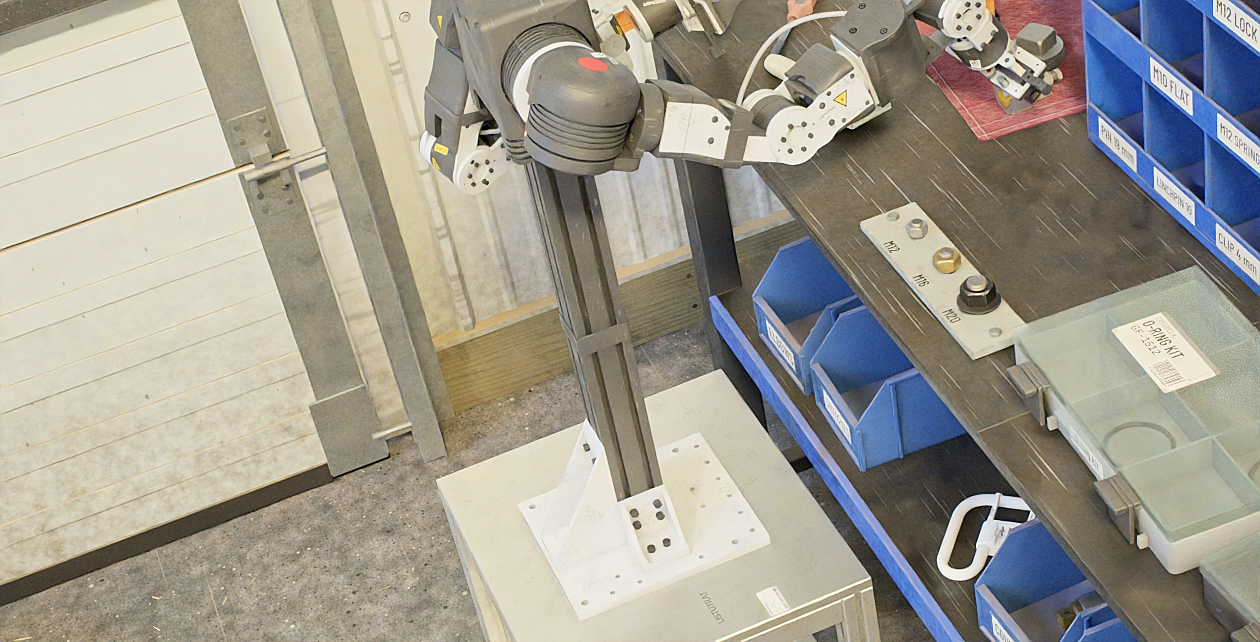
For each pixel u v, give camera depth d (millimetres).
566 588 2604
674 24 2540
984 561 2476
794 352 2759
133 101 3077
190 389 3376
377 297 3332
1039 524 2357
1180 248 2157
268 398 3438
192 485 3480
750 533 2621
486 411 3647
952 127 2387
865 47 2181
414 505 3496
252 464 3498
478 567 2684
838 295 2889
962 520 2536
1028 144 2338
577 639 2550
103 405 3339
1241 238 2075
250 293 3320
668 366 3653
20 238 3134
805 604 2529
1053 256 2183
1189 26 2135
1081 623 2250
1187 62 2152
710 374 2879
